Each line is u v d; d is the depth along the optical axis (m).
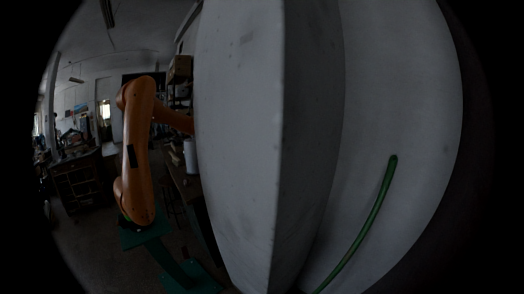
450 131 0.151
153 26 2.061
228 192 0.332
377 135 0.336
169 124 0.627
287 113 0.188
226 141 0.291
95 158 1.059
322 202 0.427
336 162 0.433
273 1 0.143
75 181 0.674
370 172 0.365
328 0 0.232
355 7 0.256
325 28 0.232
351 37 0.313
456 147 0.135
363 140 0.370
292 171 0.230
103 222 0.849
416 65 0.196
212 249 0.850
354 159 0.400
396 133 0.292
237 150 0.266
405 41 0.193
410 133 0.259
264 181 0.227
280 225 0.248
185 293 0.576
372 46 0.278
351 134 0.395
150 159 3.151
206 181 0.439
